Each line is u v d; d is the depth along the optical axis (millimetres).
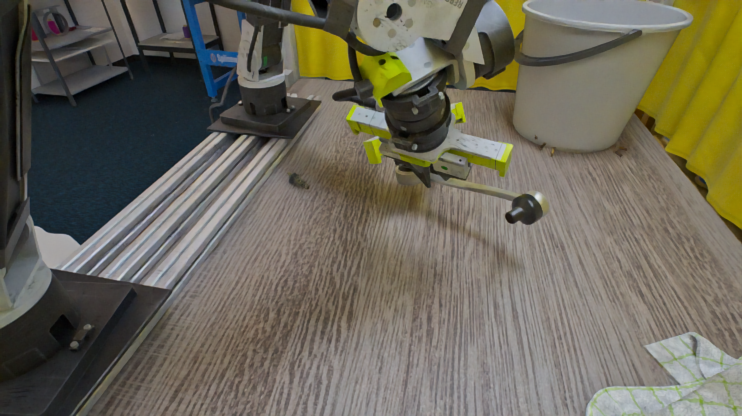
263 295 481
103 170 2206
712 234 569
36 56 2824
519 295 480
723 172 608
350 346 424
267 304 470
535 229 579
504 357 413
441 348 422
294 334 437
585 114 704
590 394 381
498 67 328
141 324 406
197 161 689
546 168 717
